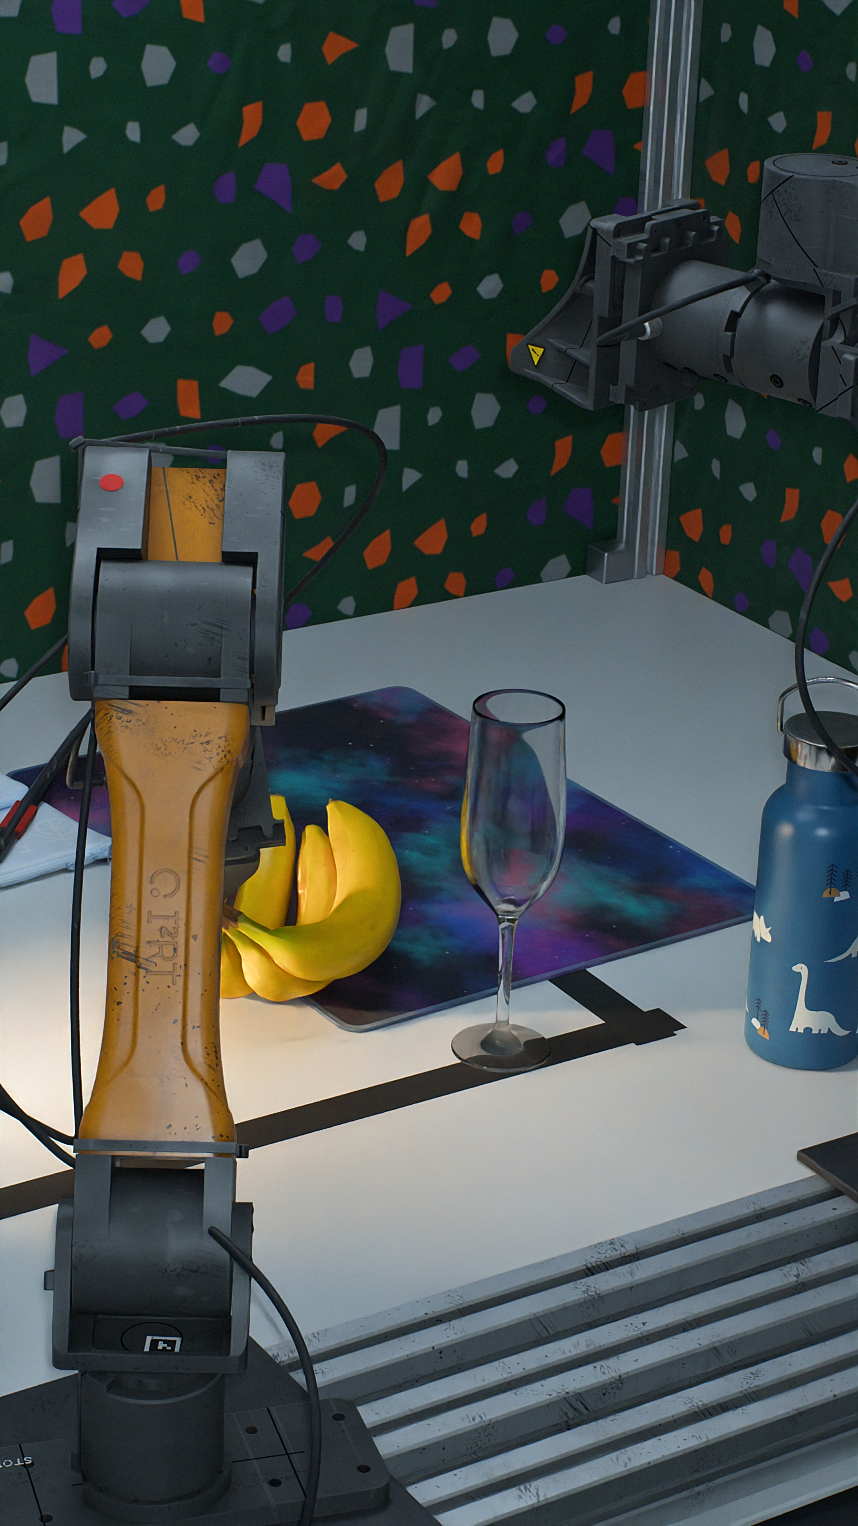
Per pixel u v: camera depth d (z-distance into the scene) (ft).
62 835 6.945
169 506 4.840
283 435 8.020
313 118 7.749
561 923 6.714
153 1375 4.485
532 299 8.285
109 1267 4.450
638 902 6.820
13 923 6.639
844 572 8.068
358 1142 5.875
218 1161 4.470
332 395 8.057
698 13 8.131
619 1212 5.686
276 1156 5.818
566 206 8.240
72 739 4.759
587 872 6.947
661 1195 5.744
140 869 4.540
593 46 8.113
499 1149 5.871
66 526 7.776
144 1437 4.479
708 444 8.449
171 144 7.567
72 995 4.724
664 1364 5.033
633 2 8.131
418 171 7.962
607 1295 5.211
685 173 8.285
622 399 5.565
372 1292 5.420
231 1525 4.560
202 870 4.545
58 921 6.655
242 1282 4.491
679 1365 5.053
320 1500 4.591
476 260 8.149
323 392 8.039
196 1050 4.508
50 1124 5.892
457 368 8.234
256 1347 4.986
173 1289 4.465
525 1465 4.765
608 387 5.616
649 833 7.145
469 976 6.477
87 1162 4.464
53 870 6.850
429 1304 5.151
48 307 7.542
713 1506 4.895
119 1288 4.463
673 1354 5.047
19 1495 4.566
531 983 6.472
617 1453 4.801
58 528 7.766
